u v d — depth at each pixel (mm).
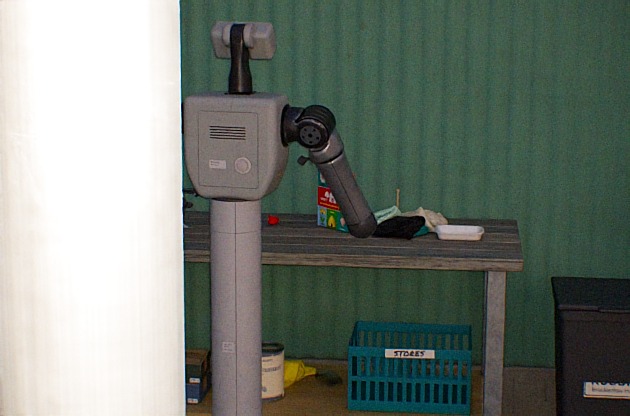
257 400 4020
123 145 365
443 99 4738
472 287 4855
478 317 4879
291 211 4876
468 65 4701
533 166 4740
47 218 366
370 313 4922
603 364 4297
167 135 376
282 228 4597
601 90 4667
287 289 4937
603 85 4660
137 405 381
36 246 368
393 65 4736
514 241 4419
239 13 4752
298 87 4773
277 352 4490
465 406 4390
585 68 4658
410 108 4752
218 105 3832
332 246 4332
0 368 388
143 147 369
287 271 4924
